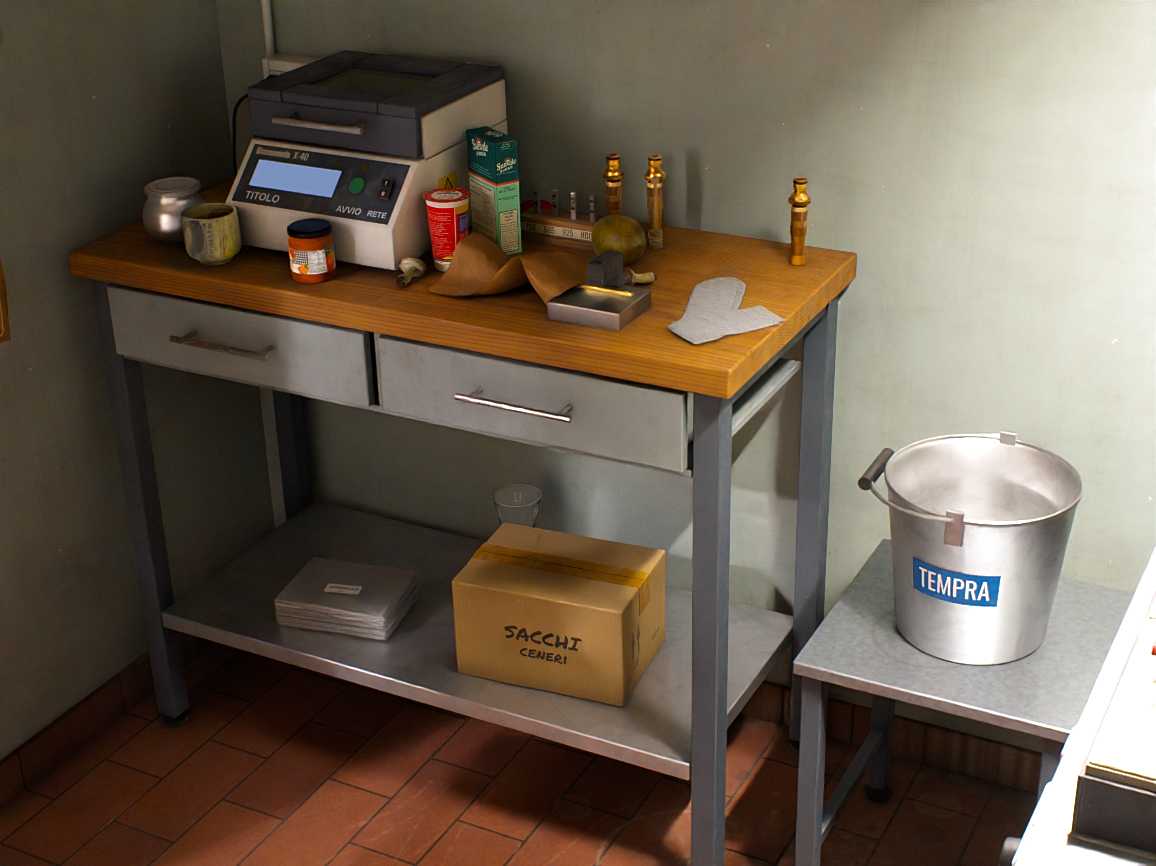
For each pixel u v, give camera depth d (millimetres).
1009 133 2404
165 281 2574
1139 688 1418
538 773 2880
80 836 2757
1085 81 2328
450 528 3182
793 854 2680
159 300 2601
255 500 3322
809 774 2415
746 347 2249
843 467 2741
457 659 2712
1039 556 2239
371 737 2982
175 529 3119
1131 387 2468
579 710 2626
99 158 2772
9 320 2661
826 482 2703
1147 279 2395
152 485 2835
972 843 2694
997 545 2213
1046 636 2381
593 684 2632
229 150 3060
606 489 2978
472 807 2802
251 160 2612
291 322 2495
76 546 2891
